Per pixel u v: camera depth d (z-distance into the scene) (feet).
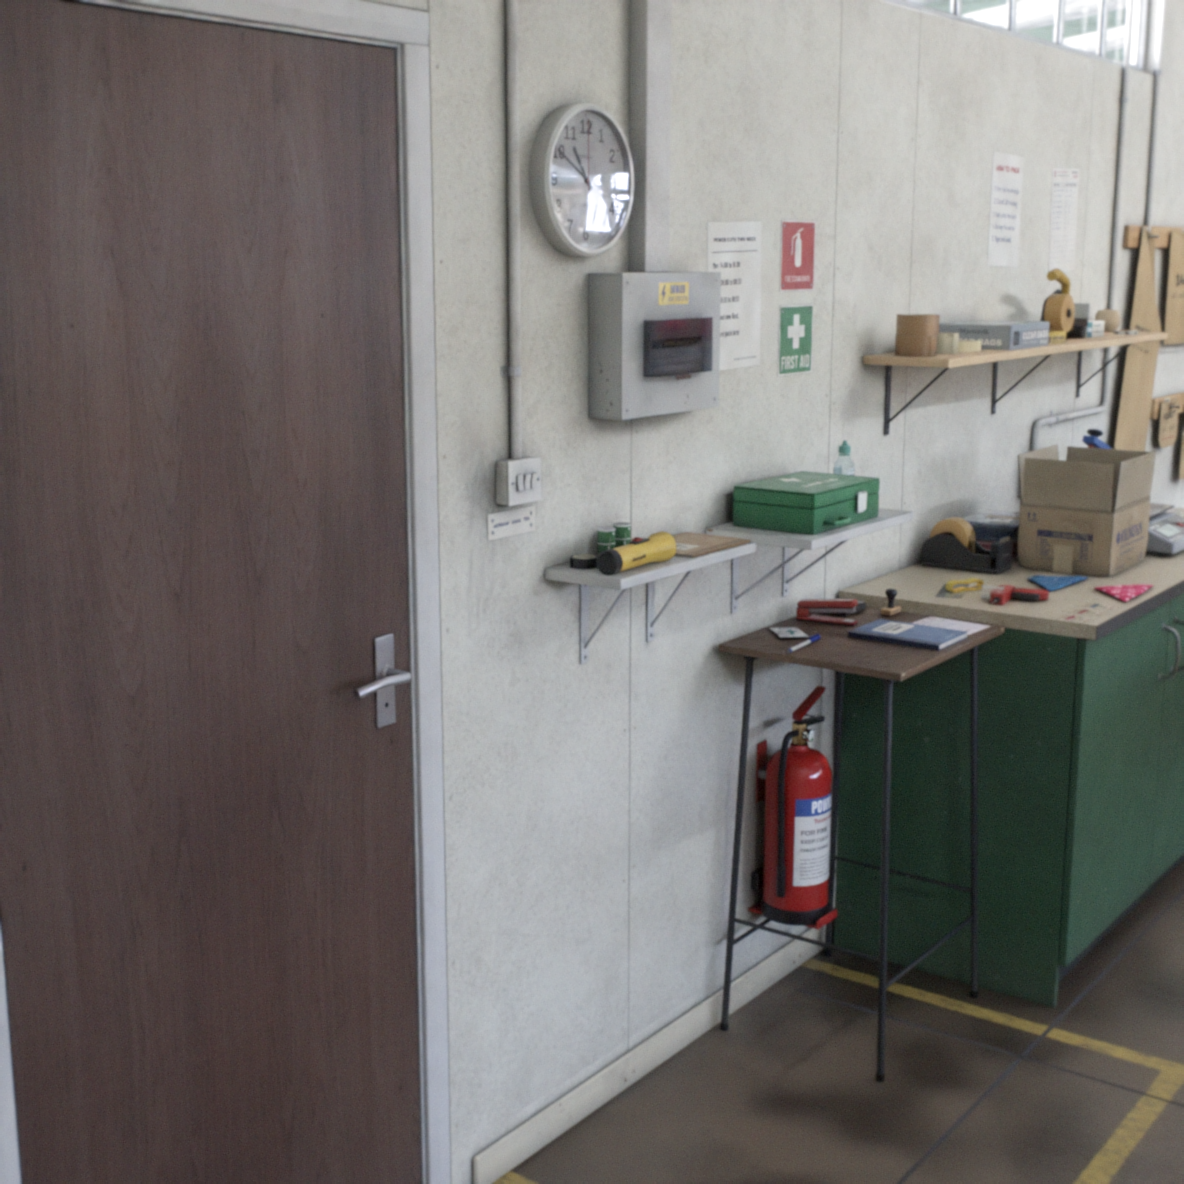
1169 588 12.710
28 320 6.611
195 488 7.417
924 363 12.181
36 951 7.013
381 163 8.130
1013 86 14.192
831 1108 10.660
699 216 10.422
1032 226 14.918
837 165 11.815
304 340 7.852
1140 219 17.305
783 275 11.362
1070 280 15.858
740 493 10.927
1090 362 16.588
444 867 9.127
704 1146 10.206
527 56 8.861
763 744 11.923
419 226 8.334
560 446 9.521
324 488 8.079
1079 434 16.579
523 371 9.159
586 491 9.784
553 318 9.322
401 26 8.056
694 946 11.485
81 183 6.737
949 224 13.471
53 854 7.024
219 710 7.695
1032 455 13.617
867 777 12.713
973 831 11.965
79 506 6.919
